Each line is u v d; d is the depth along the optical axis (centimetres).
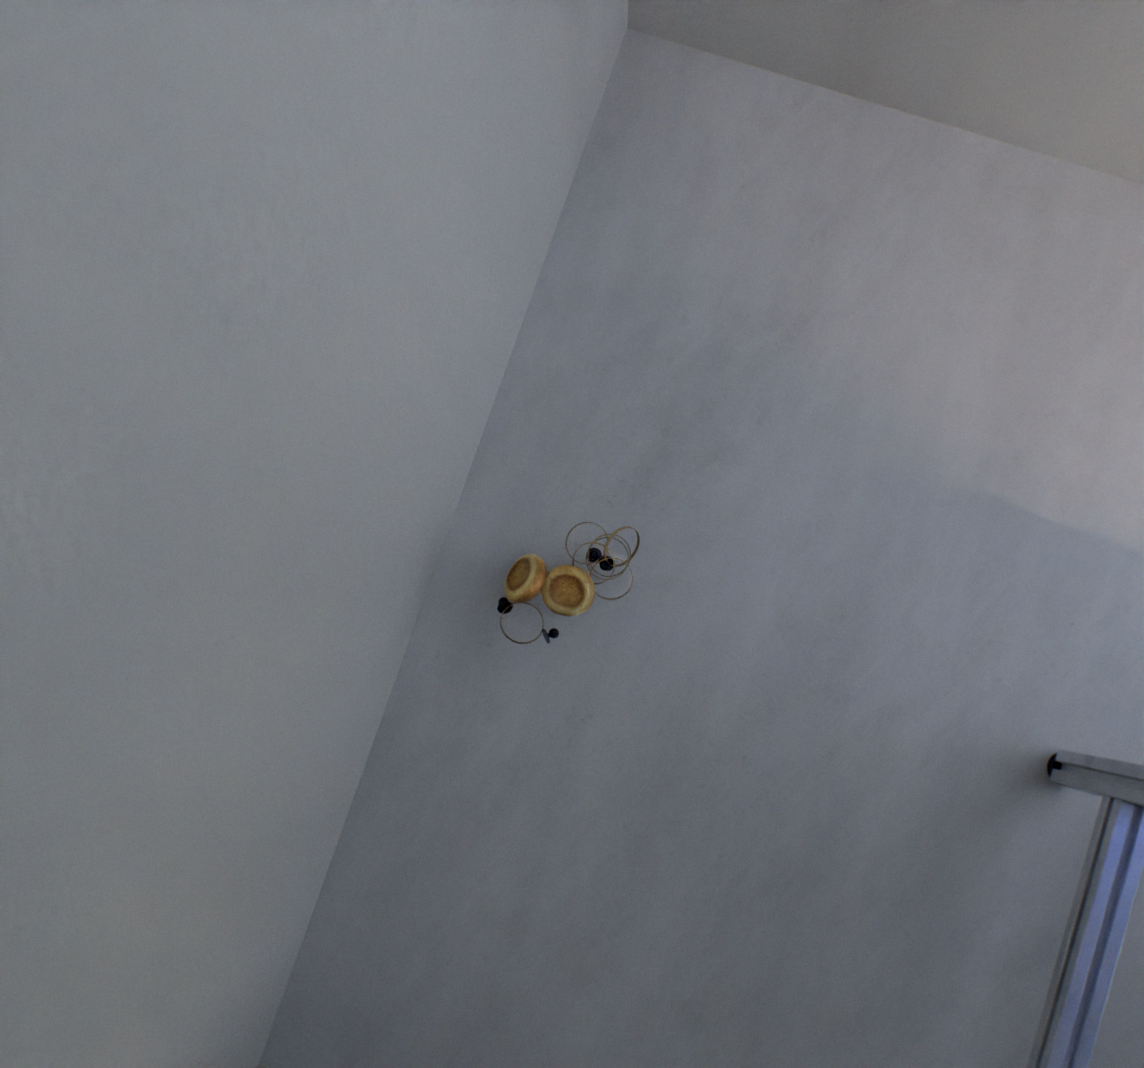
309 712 108.1
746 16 151.0
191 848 85.1
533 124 121.2
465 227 106.3
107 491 53.6
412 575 137.3
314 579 94.4
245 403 66.9
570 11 121.0
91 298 46.7
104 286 47.4
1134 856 124.7
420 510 129.1
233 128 54.2
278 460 76.0
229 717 83.8
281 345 69.6
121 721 64.2
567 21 121.2
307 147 63.6
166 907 83.8
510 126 111.0
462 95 90.9
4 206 39.4
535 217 140.3
